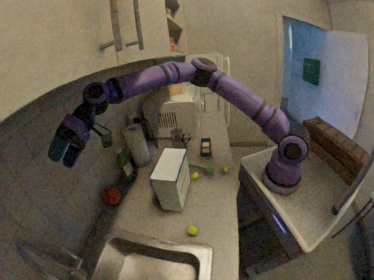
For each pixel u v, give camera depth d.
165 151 0.588
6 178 0.160
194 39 1.589
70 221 0.379
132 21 0.282
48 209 0.296
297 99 2.612
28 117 0.255
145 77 0.412
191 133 0.988
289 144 0.424
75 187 0.444
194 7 1.342
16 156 0.209
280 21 1.203
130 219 0.534
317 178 0.504
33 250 0.141
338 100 1.210
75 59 0.151
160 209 0.574
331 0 0.556
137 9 0.224
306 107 2.281
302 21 1.103
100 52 0.201
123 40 0.263
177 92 1.017
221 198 0.590
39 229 0.231
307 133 0.423
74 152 0.320
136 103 0.964
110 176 0.679
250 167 0.664
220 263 0.355
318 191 0.446
